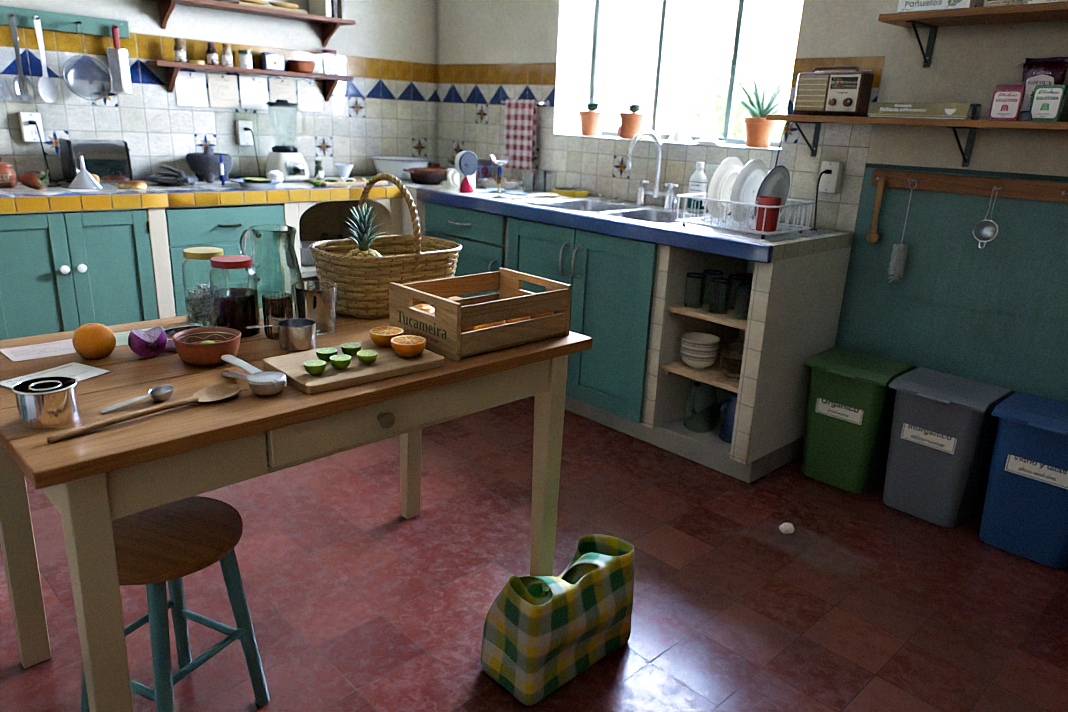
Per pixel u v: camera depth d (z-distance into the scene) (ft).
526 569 7.547
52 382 4.307
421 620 6.735
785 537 8.369
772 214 9.022
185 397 4.705
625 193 12.365
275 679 5.990
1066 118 8.139
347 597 7.004
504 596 5.810
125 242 10.448
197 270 11.165
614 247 10.152
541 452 6.586
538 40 13.126
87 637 4.220
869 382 8.967
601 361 10.713
